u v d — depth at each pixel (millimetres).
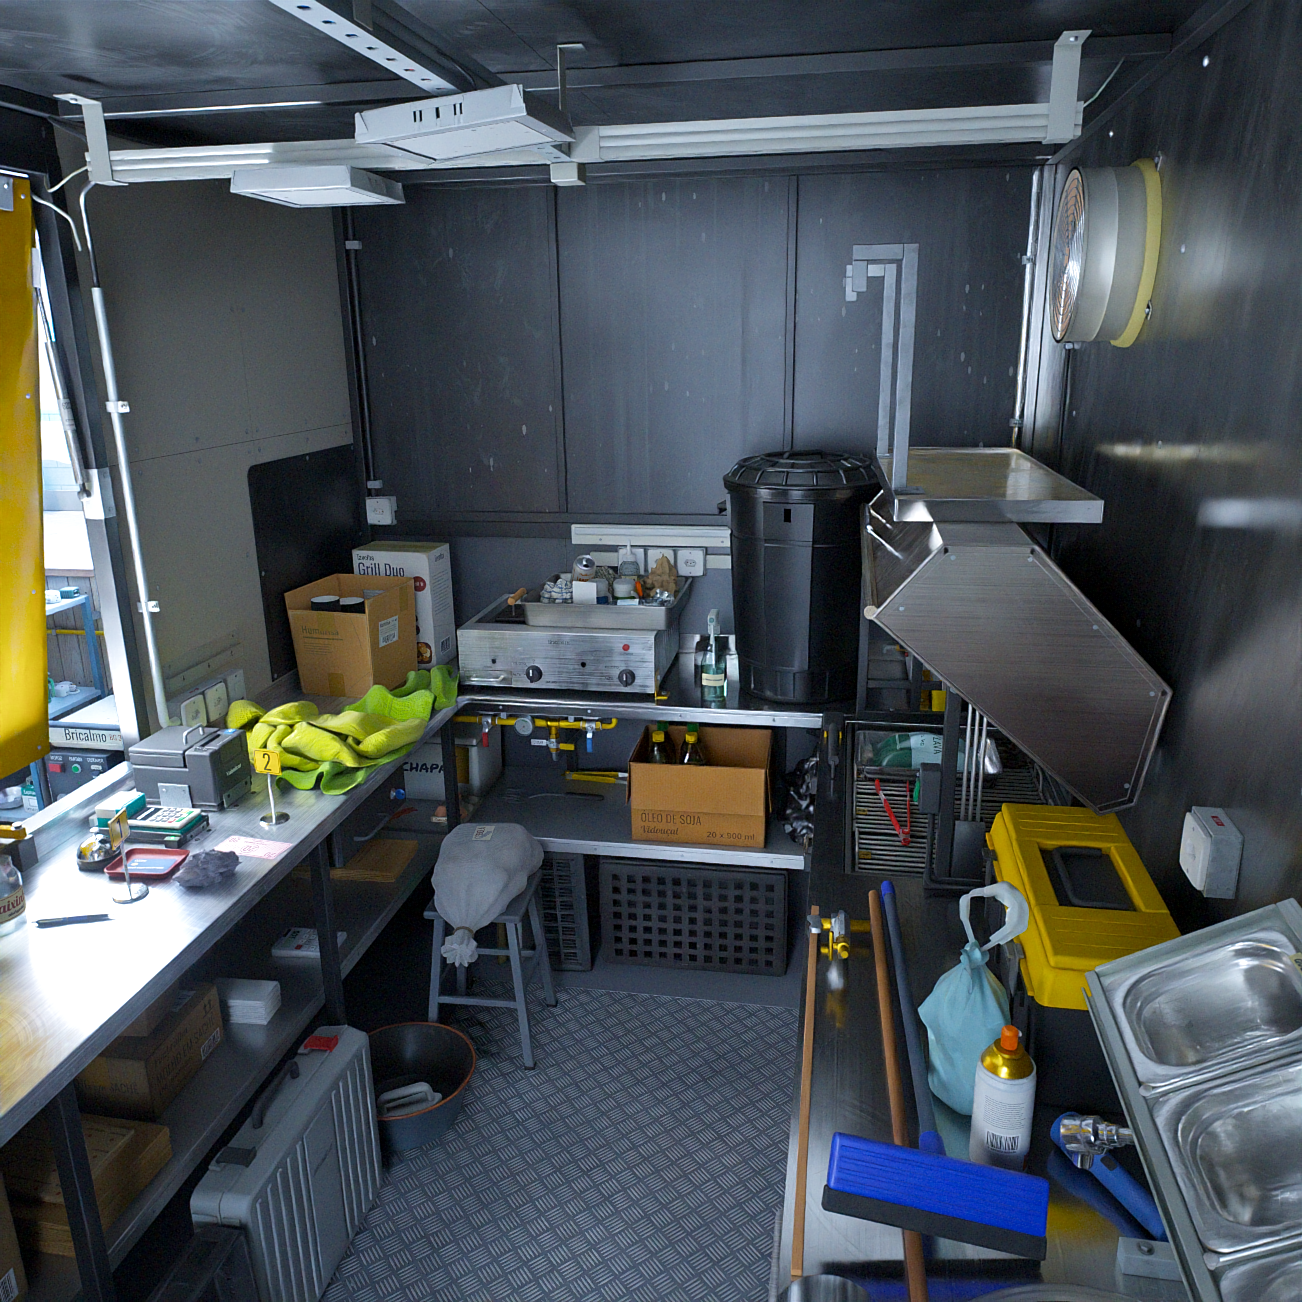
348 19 972
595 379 3094
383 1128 2447
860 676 2647
